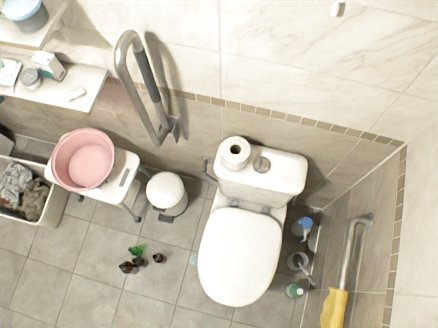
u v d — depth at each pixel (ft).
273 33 2.581
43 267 6.554
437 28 2.075
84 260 6.592
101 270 6.519
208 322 6.147
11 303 6.316
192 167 6.430
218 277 5.000
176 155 6.008
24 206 6.818
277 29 2.527
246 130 4.343
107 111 4.921
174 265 6.526
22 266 6.566
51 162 5.289
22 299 6.341
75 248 6.677
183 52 3.119
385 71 2.614
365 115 3.288
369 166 4.364
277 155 4.480
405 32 2.188
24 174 6.622
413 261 2.814
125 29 2.991
